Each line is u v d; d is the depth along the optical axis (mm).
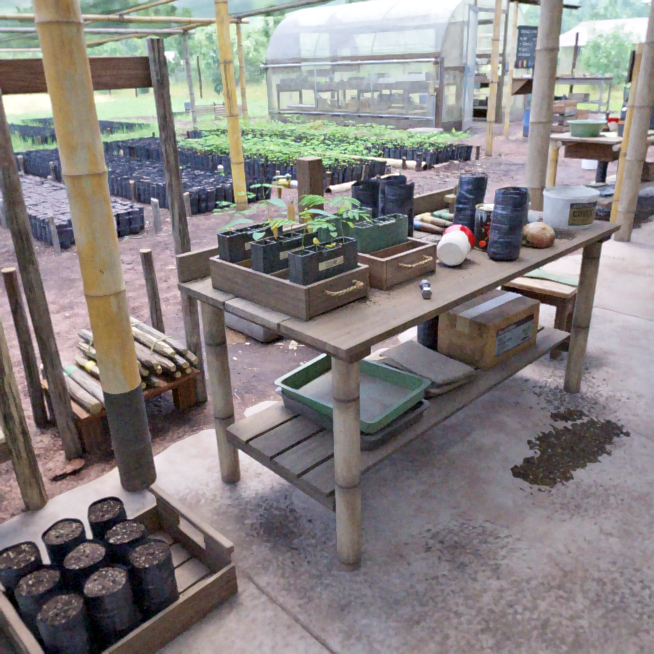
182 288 1526
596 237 1856
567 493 1685
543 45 2722
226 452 1726
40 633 1116
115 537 1302
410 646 1252
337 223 1572
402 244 1555
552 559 1462
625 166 3851
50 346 1757
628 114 3947
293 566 1466
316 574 1441
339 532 1407
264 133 9201
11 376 1542
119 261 1532
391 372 1728
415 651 1241
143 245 4249
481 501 1666
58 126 1364
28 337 1966
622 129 4210
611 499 1656
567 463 1807
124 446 1687
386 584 1407
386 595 1377
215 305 1434
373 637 1276
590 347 2541
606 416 2045
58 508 1684
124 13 9182
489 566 1448
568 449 1872
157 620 1233
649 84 3600
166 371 2068
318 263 1288
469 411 2100
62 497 1728
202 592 1310
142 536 1308
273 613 1340
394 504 1665
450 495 1693
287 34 13808
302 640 1274
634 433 1946
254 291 1377
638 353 2477
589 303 2052
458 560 1469
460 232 1600
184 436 2012
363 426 1525
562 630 1277
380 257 1511
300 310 1278
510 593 1372
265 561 1482
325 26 12711
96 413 1872
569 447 1882
